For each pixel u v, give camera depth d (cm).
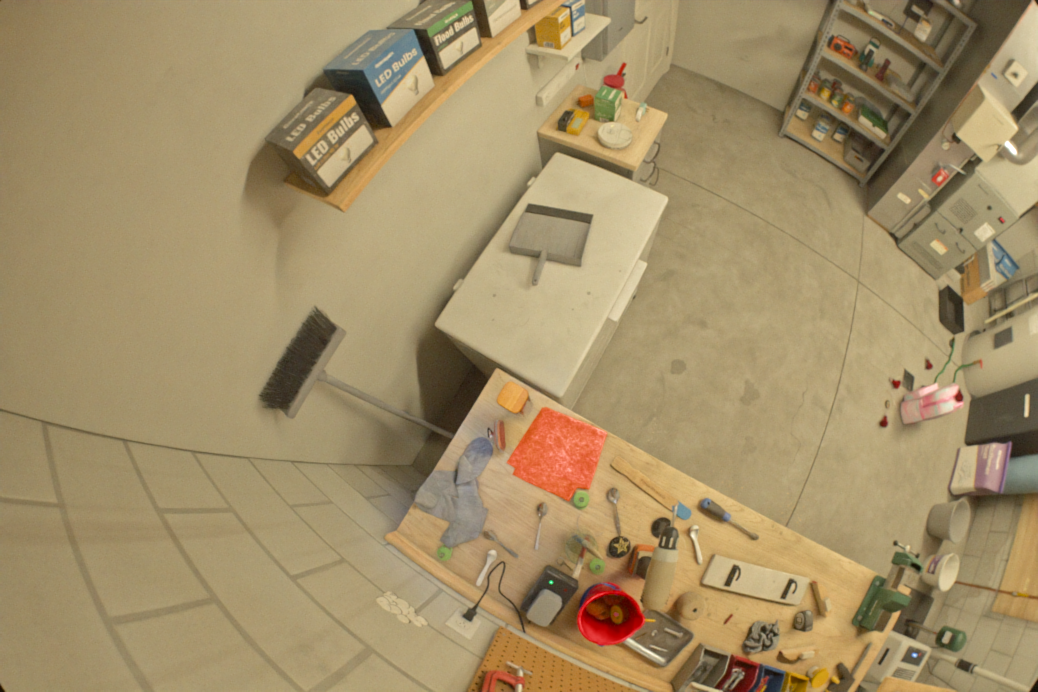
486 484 103.7
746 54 213.0
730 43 213.1
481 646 68.2
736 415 180.4
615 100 123.9
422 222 110.3
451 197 116.5
